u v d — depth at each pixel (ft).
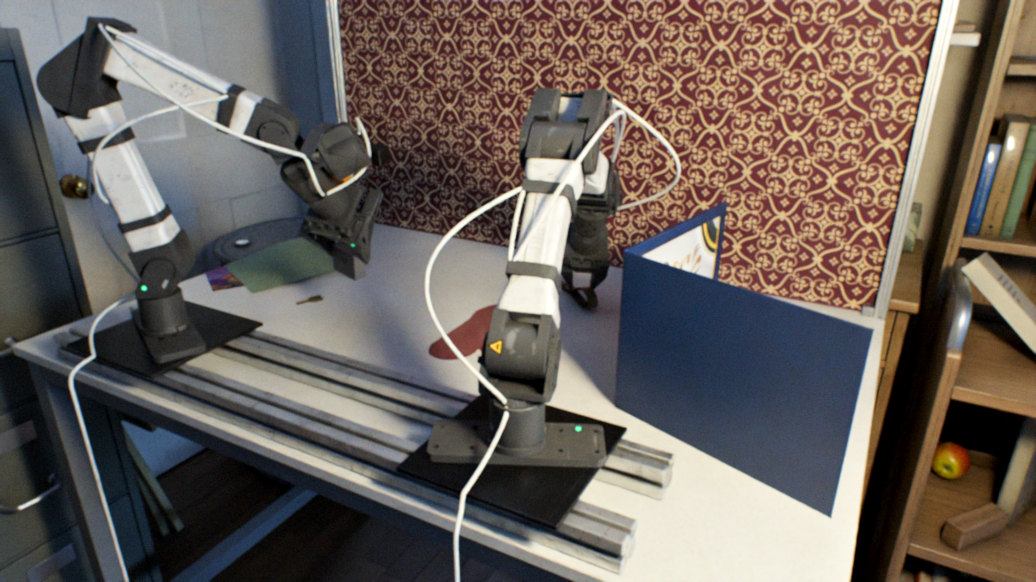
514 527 2.382
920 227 5.369
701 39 4.050
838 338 2.276
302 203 7.950
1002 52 3.971
